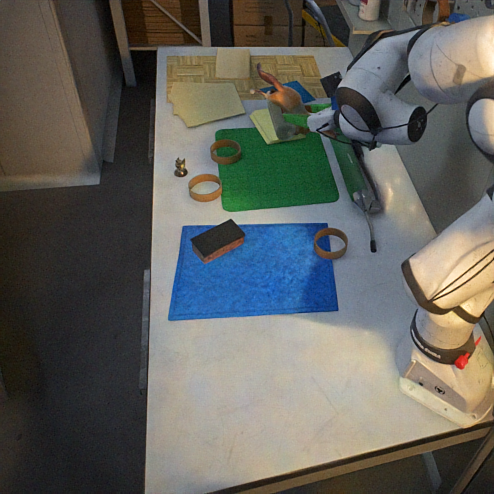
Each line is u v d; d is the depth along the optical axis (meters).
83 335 1.812
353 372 1.067
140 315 1.901
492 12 1.047
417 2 1.401
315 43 3.292
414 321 1.015
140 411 1.658
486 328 1.171
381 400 1.033
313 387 1.031
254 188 1.408
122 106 2.768
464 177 1.212
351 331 1.137
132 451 1.571
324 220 1.366
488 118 0.599
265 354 1.066
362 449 0.959
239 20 3.059
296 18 3.152
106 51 2.795
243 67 1.830
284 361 1.061
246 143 1.540
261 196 1.390
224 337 1.079
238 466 0.906
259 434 0.950
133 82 2.900
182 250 1.219
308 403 1.006
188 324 1.088
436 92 0.750
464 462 1.240
